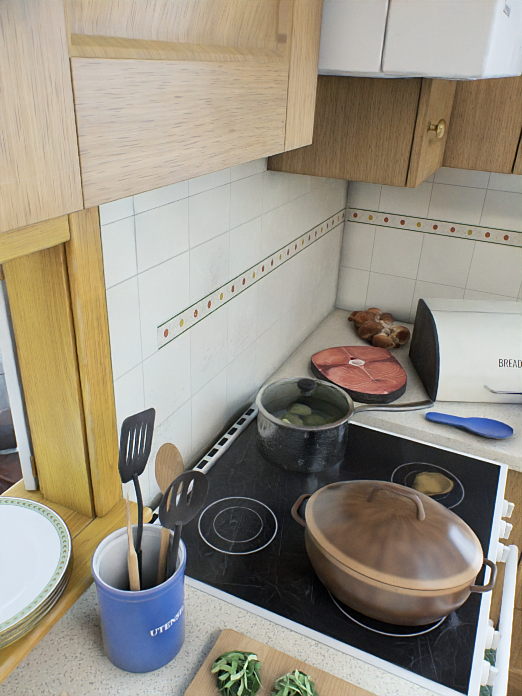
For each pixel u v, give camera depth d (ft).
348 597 2.865
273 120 1.539
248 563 3.217
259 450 4.103
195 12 1.141
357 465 4.043
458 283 5.866
